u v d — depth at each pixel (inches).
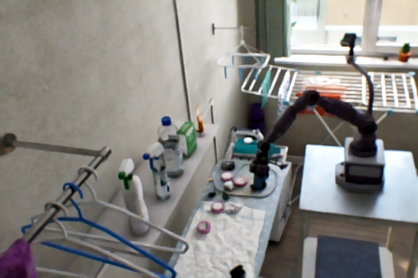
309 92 70.01
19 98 40.33
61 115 46.62
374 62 118.28
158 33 68.38
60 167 47.29
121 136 59.88
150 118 68.44
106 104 55.29
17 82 39.90
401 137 128.77
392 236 97.05
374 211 72.20
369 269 90.50
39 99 43.00
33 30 41.29
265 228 72.29
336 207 73.97
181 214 86.71
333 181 80.19
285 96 117.47
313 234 117.48
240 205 76.72
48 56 43.70
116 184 59.77
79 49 48.64
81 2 48.19
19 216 41.79
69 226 49.94
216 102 103.37
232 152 92.40
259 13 119.75
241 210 76.67
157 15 67.42
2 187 39.30
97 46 52.08
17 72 39.78
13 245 26.63
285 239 116.91
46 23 42.96
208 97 96.87
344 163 78.12
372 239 113.82
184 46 79.77
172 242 83.22
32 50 41.41
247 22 125.24
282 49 123.41
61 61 45.77
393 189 76.56
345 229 117.92
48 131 44.78
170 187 59.80
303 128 138.37
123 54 58.31
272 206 76.91
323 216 74.05
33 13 41.07
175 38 75.27
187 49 81.40
